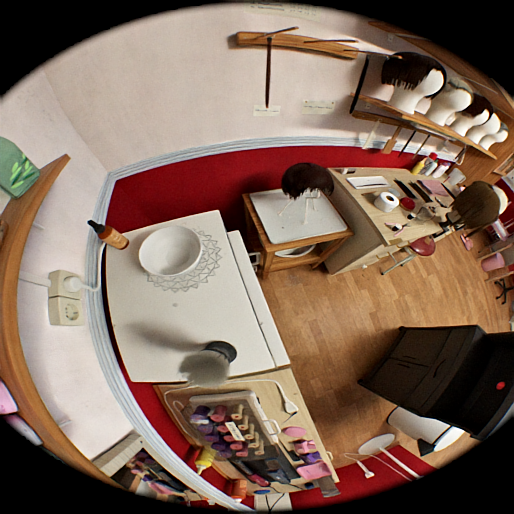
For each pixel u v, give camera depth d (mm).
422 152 719
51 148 218
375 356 1076
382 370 878
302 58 224
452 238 1532
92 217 434
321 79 317
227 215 1113
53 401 90
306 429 320
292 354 1118
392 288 1307
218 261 364
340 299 1282
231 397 351
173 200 845
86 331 288
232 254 372
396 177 826
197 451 258
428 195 781
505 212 1173
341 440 697
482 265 1351
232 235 392
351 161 811
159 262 347
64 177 299
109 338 341
